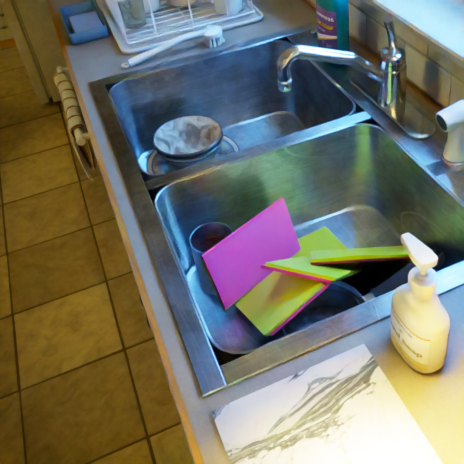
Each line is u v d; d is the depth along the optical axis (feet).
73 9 5.328
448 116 3.044
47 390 5.788
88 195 8.087
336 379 2.319
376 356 2.399
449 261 3.298
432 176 3.231
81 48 4.815
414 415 2.193
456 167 3.237
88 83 4.350
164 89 4.487
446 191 3.133
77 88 4.299
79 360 6.034
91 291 6.745
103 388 5.763
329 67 4.245
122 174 3.445
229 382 2.341
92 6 5.379
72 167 8.618
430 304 2.171
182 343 2.516
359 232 3.827
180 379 2.382
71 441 5.364
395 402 2.227
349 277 3.538
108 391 5.734
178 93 4.550
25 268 7.099
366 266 3.597
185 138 4.504
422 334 2.174
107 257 7.140
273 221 3.464
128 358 6.011
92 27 4.897
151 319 2.625
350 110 3.942
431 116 3.672
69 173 8.510
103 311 6.507
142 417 5.501
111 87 4.381
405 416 2.182
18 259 7.227
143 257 2.928
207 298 3.494
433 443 2.108
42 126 9.547
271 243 3.482
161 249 2.943
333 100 4.153
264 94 4.866
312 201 3.855
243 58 4.625
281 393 2.290
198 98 4.641
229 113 4.821
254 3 5.268
